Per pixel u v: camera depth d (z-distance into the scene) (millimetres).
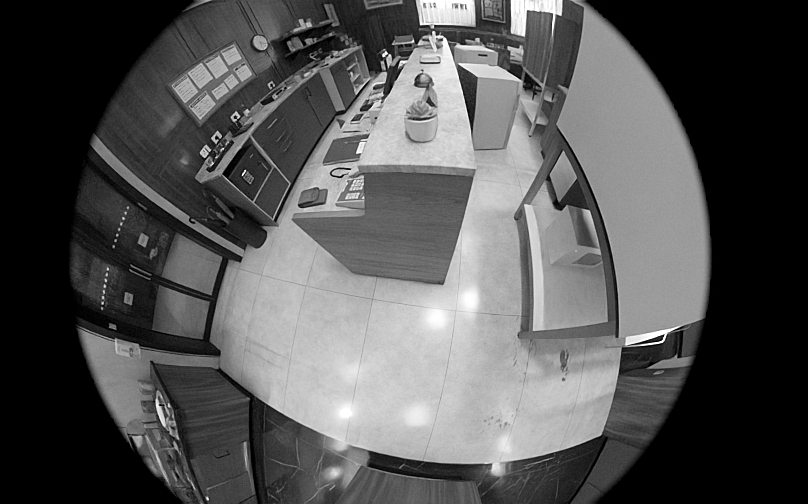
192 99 717
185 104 675
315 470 908
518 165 1628
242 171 1319
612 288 361
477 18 1596
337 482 844
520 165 1624
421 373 1163
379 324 1341
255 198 1545
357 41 2548
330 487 816
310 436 1061
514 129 1849
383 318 1352
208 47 488
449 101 501
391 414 1078
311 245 1697
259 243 1787
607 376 723
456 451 871
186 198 1061
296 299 1529
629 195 261
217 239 1492
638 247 240
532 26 638
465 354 1155
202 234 1296
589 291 880
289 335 1422
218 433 689
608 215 381
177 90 507
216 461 514
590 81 245
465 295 1303
